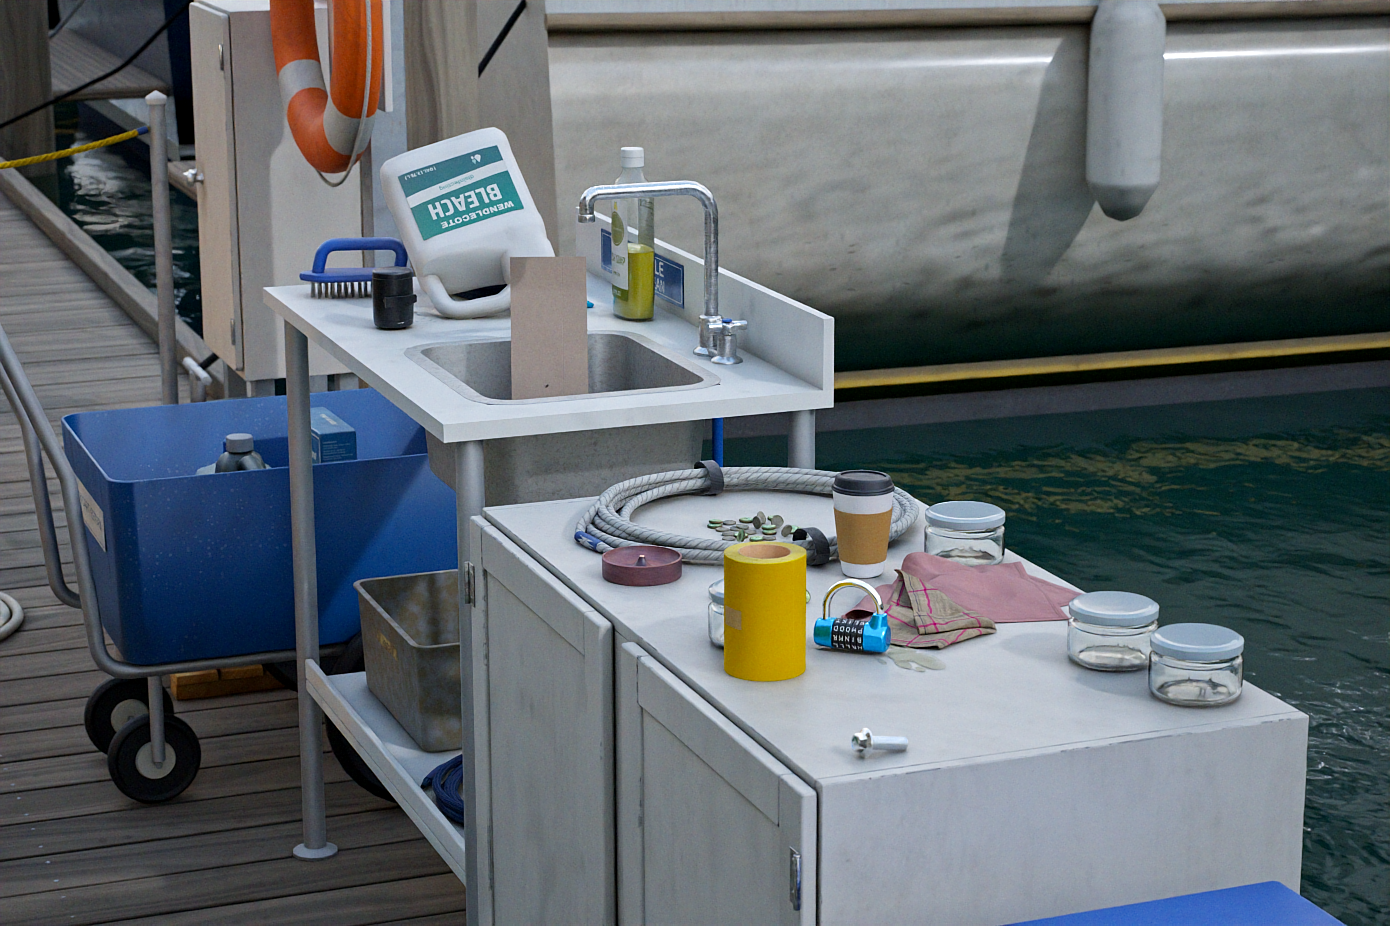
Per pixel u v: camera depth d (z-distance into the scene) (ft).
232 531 14.644
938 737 8.421
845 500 9.929
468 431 11.180
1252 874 8.654
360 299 13.625
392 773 12.800
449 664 13.110
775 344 12.125
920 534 10.566
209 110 18.592
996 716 8.600
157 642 14.661
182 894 14.061
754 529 10.639
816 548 10.103
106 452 15.944
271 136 18.281
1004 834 8.300
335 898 14.014
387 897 14.025
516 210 13.242
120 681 15.770
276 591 14.819
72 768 15.797
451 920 13.748
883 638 9.136
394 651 13.470
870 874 8.167
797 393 11.655
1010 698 8.761
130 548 14.488
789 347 11.985
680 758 9.004
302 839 14.768
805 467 11.793
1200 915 8.127
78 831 14.879
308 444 14.037
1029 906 8.388
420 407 11.428
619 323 13.048
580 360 12.437
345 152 16.805
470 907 11.725
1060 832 8.369
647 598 9.790
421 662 13.082
